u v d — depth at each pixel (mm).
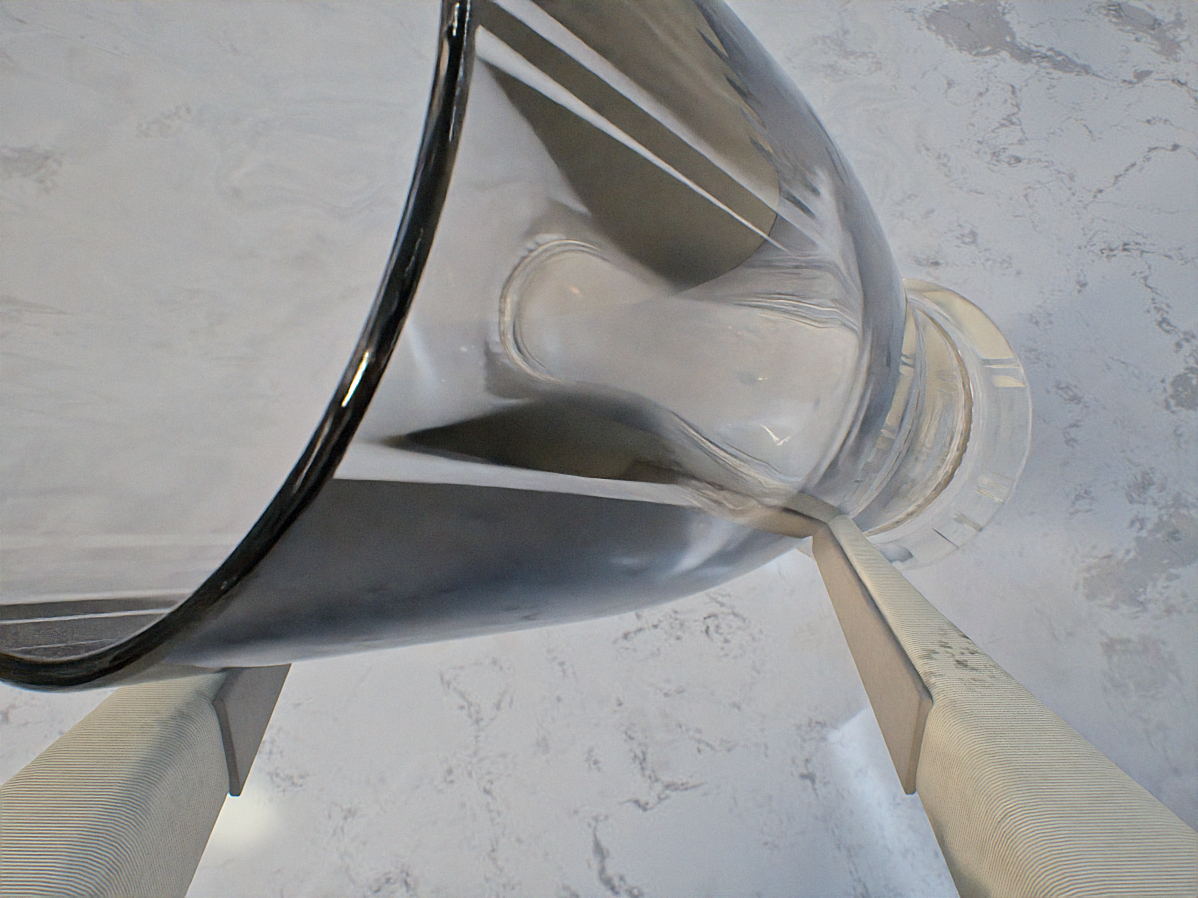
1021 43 385
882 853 254
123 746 86
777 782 264
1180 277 330
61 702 285
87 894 71
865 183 356
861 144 365
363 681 283
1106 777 83
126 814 78
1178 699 267
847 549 127
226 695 95
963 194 351
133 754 85
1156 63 376
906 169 358
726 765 266
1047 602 282
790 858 255
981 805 83
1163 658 272
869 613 113
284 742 276
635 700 276
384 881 258
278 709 280
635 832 260
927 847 254
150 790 81
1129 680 270
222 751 96
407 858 260
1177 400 309
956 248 341
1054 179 352
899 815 258
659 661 281
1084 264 335
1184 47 379
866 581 119
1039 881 73
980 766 85
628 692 277
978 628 279
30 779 81
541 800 265
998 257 338
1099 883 71
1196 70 373
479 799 266
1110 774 83
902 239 344
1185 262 333
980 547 290
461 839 262
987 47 385
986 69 379
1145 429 305
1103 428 306
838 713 271
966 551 290
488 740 273
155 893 80
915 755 98
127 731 88
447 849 261
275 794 270
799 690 274
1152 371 314
